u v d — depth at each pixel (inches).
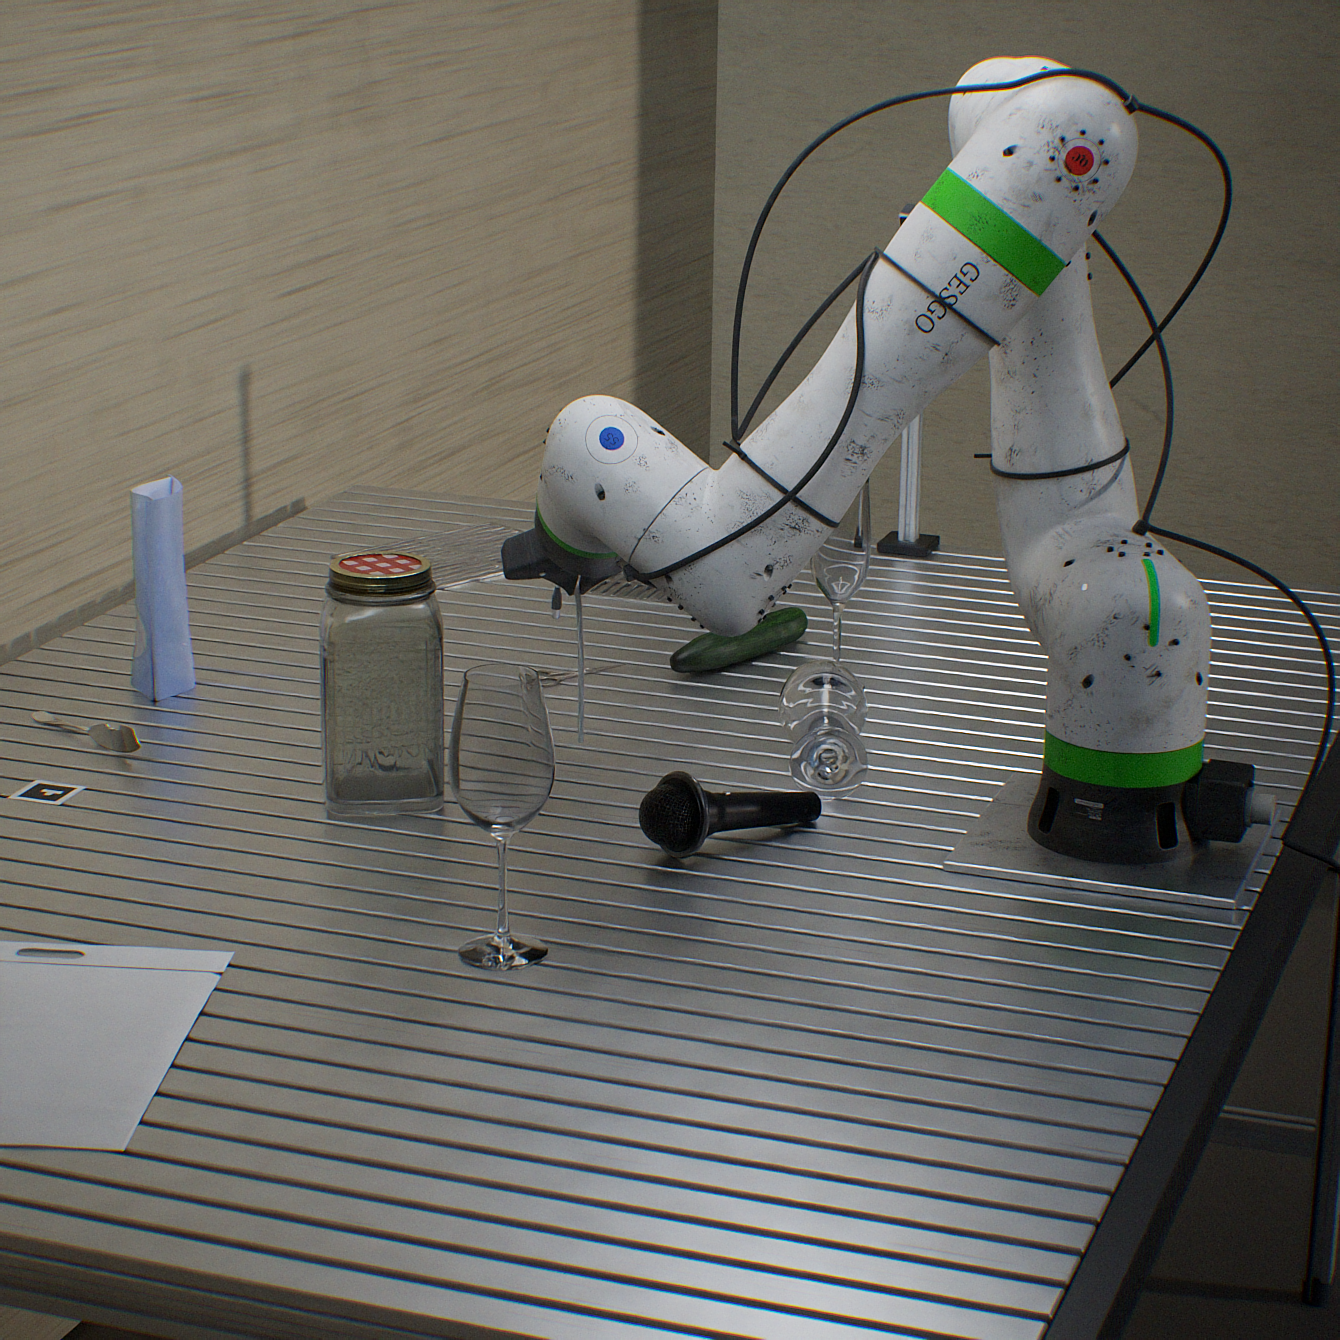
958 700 120.09
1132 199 193.22
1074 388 105.64
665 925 97.21
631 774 111.01
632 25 185.74
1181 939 96.80
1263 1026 176.85
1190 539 104.20
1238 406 194.43
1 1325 134.38
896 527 204.67
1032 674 123.50
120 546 136.34
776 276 202.85
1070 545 104.30
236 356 144.28
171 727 115.35
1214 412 195.07
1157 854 102.08
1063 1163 81.55
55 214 128.07
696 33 196.09
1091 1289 75.20
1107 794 101.87
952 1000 92.03
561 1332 72.54
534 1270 75.43
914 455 140.13
